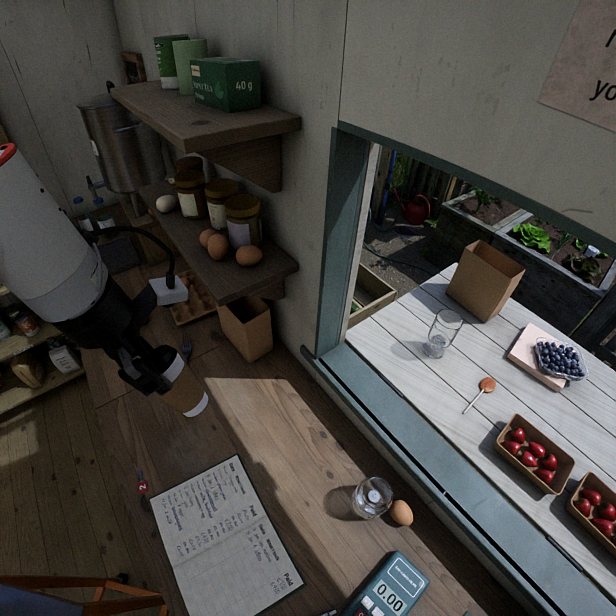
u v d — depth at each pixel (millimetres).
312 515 620
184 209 752
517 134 239
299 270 672
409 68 289
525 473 570
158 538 569
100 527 1231
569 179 220
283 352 926
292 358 912
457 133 282
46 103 1119
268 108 486
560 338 854
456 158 295
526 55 205
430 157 317
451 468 602
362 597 493
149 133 961
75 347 1682
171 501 616
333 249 565
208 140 392
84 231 273
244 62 427
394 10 270
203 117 444
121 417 756
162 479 657
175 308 1027
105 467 1431
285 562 546
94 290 267
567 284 1829
